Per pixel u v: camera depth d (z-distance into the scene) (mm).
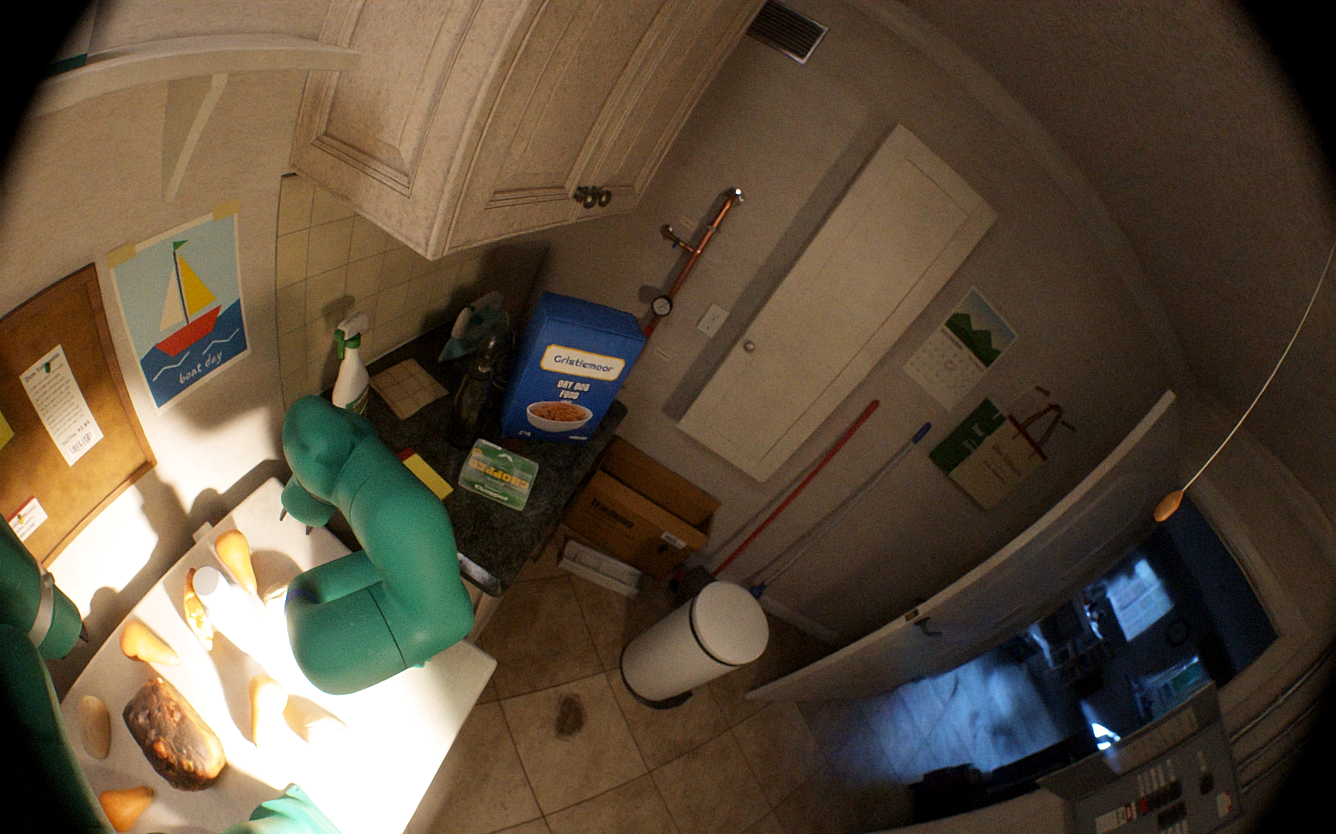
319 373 704
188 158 182
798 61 951
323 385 736
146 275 231
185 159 179
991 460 1349
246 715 330
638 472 1858
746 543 1803
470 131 321
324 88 308
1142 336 954
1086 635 3437
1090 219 861
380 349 884
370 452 329
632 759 1307
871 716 1960
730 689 1739
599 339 848
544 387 879
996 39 573
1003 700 2642
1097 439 1216
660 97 632
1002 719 2444
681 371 1620
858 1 779
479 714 1171
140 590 325
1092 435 1218
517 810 980
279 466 700
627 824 1097
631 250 1425
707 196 1265
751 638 1282
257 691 337
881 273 1097
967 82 812
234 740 289
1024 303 1110
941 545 1700
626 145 683
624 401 1757
